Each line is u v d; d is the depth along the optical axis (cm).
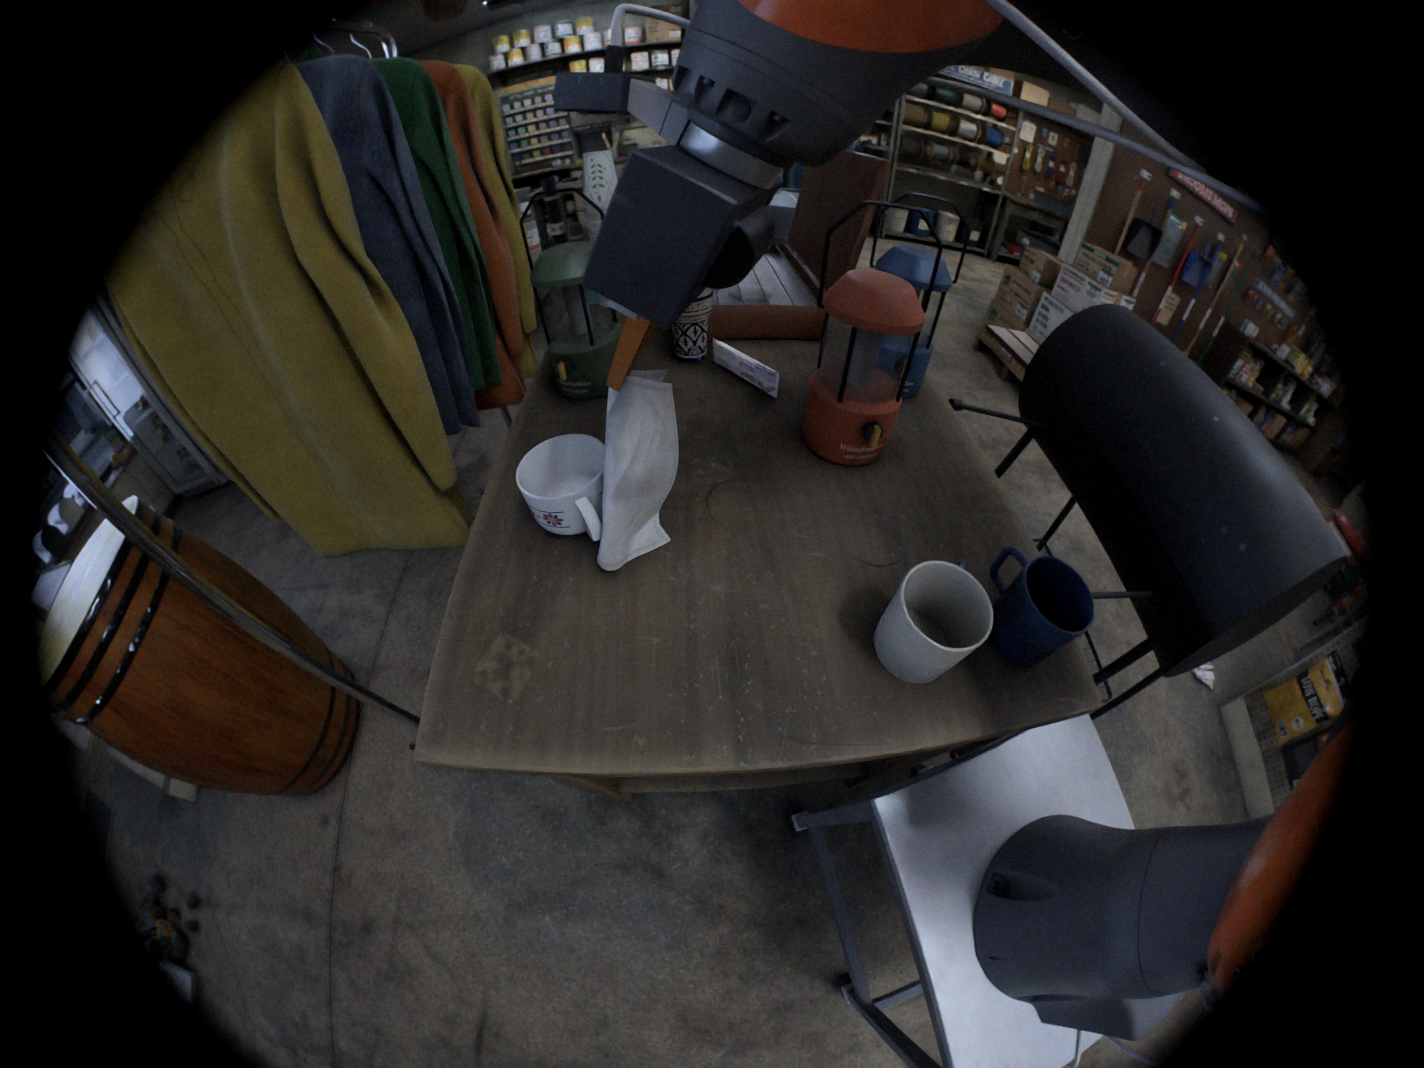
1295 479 26.3
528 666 38.5
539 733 34.9
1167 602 44.1
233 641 63.6
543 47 221.7
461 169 47.1
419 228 38.2
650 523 46.3
